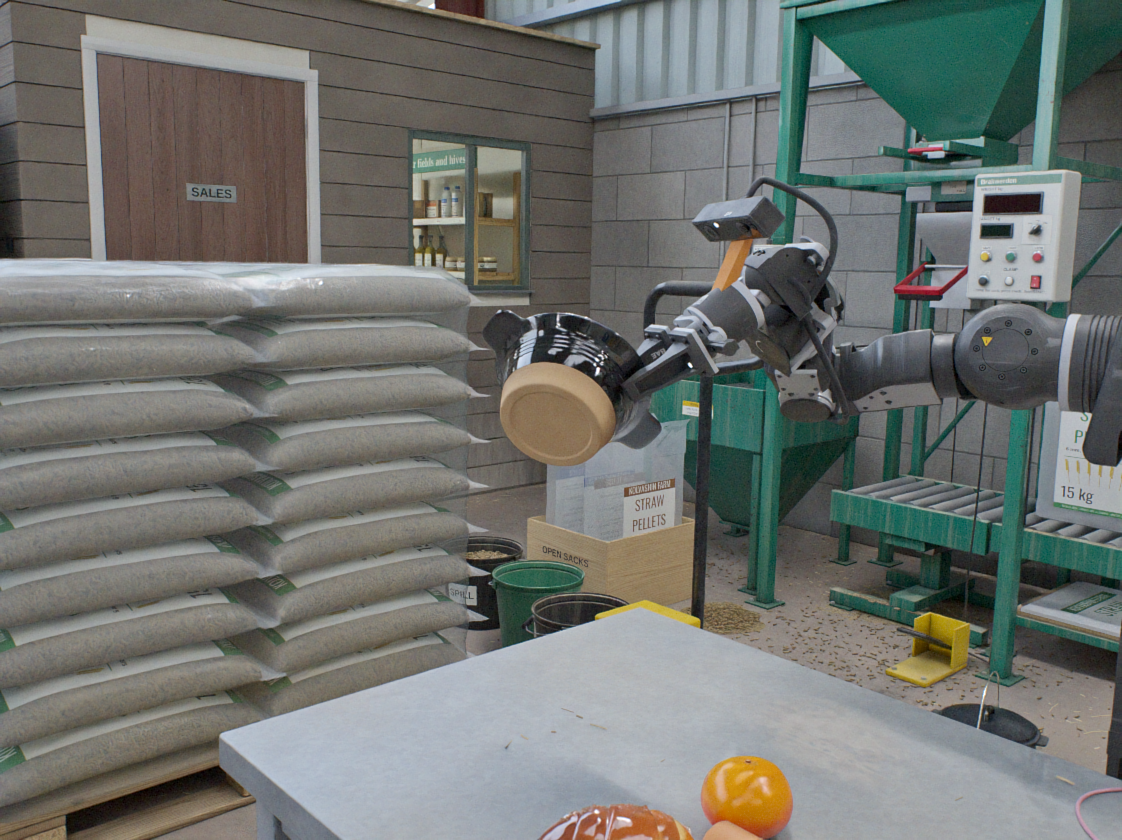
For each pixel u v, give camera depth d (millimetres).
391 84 4907
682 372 945
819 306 1087
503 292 5479
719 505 4363
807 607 3828
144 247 4235
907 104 3522
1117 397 961
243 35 4399
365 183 4879
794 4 3514
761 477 3943
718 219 971
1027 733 2567
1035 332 1006
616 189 5715
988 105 3335
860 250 4609
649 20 5820
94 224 4080
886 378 1095
